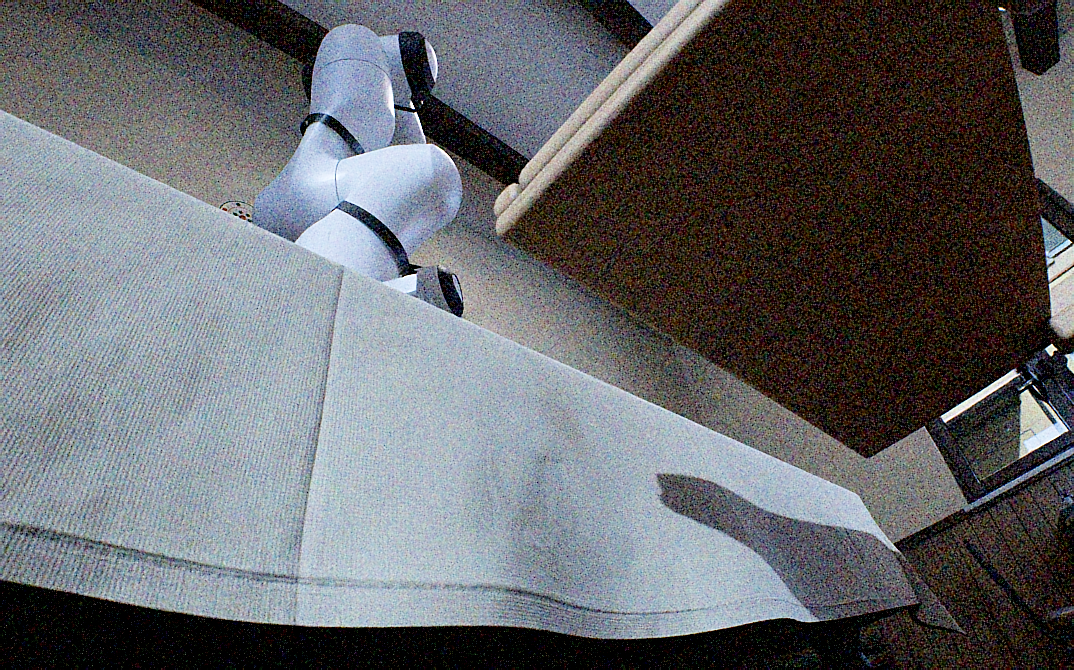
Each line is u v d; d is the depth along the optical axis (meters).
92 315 0.126
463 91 2.358
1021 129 0.174
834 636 0.459
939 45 0.145
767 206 0.194
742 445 0.403
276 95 2.213
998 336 0.302
